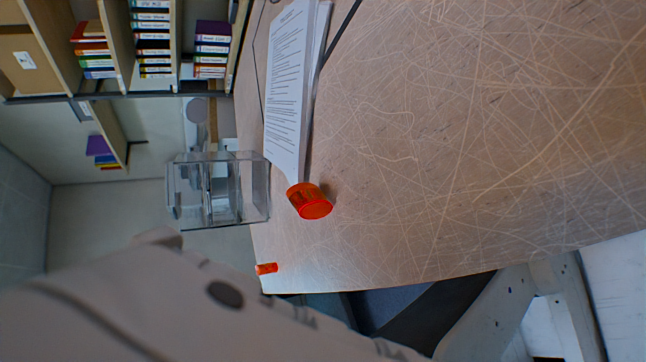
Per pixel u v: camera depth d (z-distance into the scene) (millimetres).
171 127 1749
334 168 334
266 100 529
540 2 103
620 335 251
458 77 164
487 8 133
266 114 532
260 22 657
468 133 162
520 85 124
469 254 165
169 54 959
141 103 1419
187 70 1283
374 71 248
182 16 1002
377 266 263
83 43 753
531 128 122
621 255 267
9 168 1232
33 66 641
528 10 110
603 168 88
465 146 166
